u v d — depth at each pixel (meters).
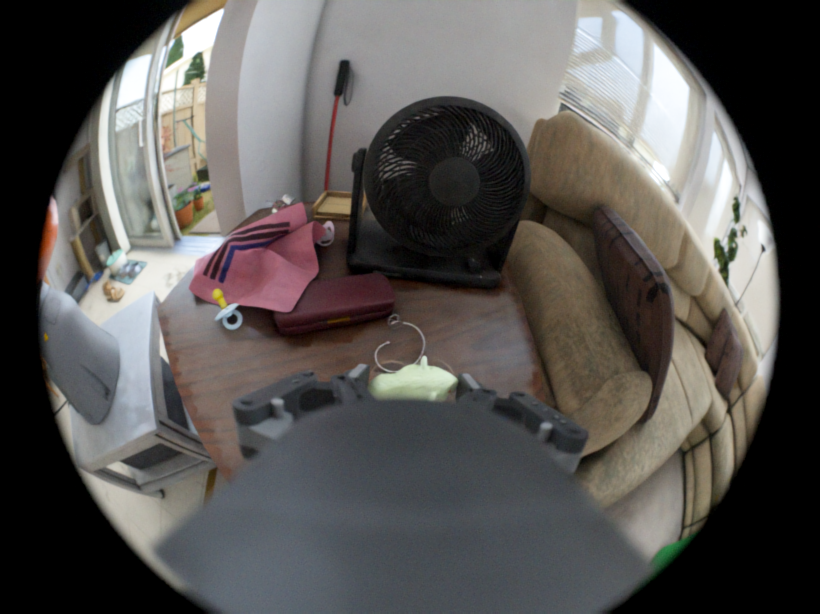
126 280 0.720
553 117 0.418
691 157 0.367
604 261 0.357
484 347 0.314
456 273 0.381
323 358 0.260
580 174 0.391
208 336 0.236
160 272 0.856
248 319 0.271
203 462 0.329
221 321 0.257
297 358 0.252
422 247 0.354
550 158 0.446
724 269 0.477
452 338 0.316
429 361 0.284
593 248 0.534
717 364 0.443
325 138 0.680
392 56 0.461
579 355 0.294
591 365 0.269
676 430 0.263
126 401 0.162
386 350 0.284
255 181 0.493
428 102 0.218
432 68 0.493
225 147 0.358
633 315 0.239
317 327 0.277
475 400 0.091
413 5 0.290
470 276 0.383
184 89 1.001
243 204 0.477
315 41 0.383
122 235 0.756
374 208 0.311
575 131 0.356
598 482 0.220
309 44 0.374
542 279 0.419
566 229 0.549
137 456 0.177
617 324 0.306
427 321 0.329
